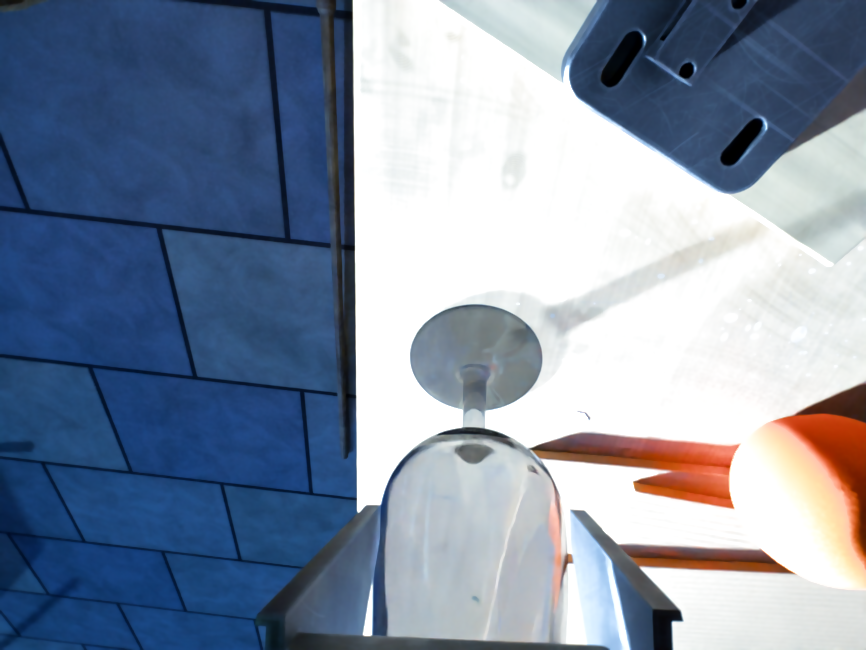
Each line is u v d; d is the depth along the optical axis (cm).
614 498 29.3
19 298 133.3
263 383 144.1
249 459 163.3
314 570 9.8
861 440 21.1
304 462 162.2
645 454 28.1
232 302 129.2
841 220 18.3
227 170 109.8
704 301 22.5
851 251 20.7
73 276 128.2
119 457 167.3
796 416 23.8
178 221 117.5
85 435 162.3
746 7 13.4
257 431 155.6
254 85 99.8
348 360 137.2
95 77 101.0
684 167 16.7
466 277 22.7
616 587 10.3
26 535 198.5
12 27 97.0
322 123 102.9
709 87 15.3
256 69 98.1
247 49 96.3
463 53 17.7
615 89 15.6
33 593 225.0
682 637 34.8
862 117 16.4
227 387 146.1
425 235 21.7
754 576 30.2
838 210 18.1
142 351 140.6
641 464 27.9
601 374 25.2
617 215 20.6
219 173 110.3
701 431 26.8
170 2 92.8
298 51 95.8
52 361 145.3
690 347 23.9
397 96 18.6
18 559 209.0
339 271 117.8
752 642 34.5
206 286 127.1
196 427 156.5
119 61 99.1
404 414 27.7
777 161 17.3
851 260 20.9
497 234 21.4
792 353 23.7
